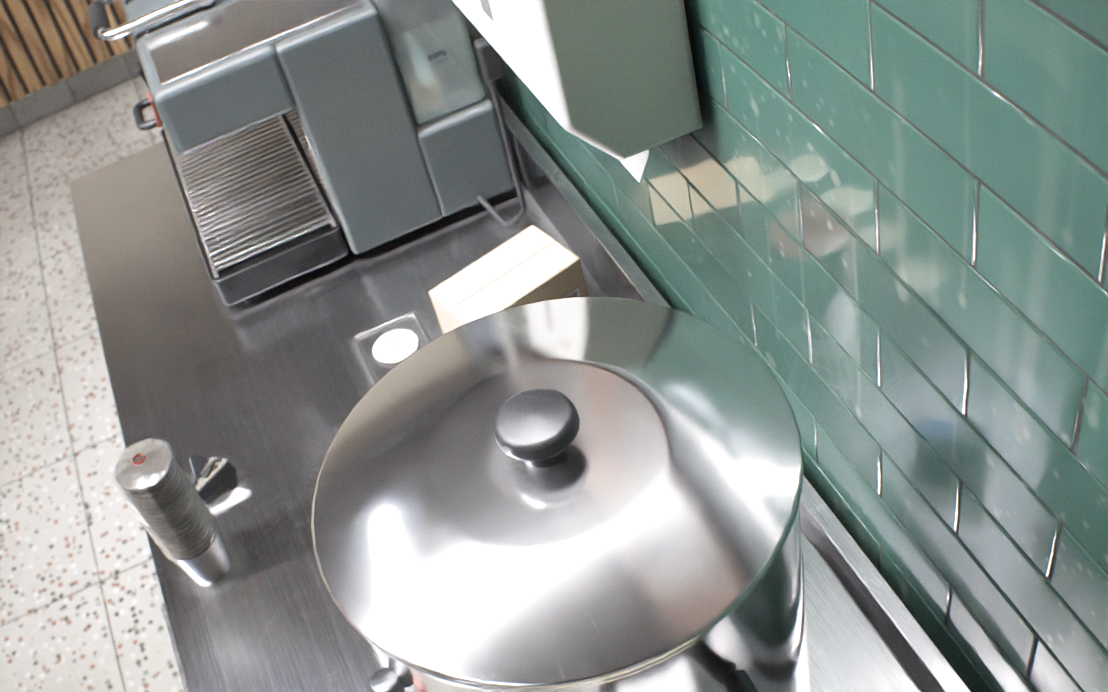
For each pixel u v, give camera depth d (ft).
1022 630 2.736
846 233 2.783
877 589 3.366
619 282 4.560
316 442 4.605
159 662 7.645
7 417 9.542
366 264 5.266
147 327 5.257
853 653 3.263
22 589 8.262
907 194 2.428
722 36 2.950
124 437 4.813
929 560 3.124
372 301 5.095
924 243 2.450
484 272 4.734
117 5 12.367
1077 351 2.070
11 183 12.000
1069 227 1.942
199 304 5.296
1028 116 1.926
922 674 3.224
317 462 4.534
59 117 12.723
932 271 2.467
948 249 2.369
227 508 4.457
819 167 2.765
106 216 5.912
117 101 12.680
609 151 3.221
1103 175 1.801
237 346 5.060
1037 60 1.826
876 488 3.267
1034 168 1.966
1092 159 1.803
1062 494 2.320
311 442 4.610
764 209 3.198
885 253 2.637
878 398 3.007
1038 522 2.465
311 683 3.877
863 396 3.092
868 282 2.782
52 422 9.397
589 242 4.731
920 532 3.103
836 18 2.380
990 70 1.963
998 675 2.977
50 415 9.458
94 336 10.029
